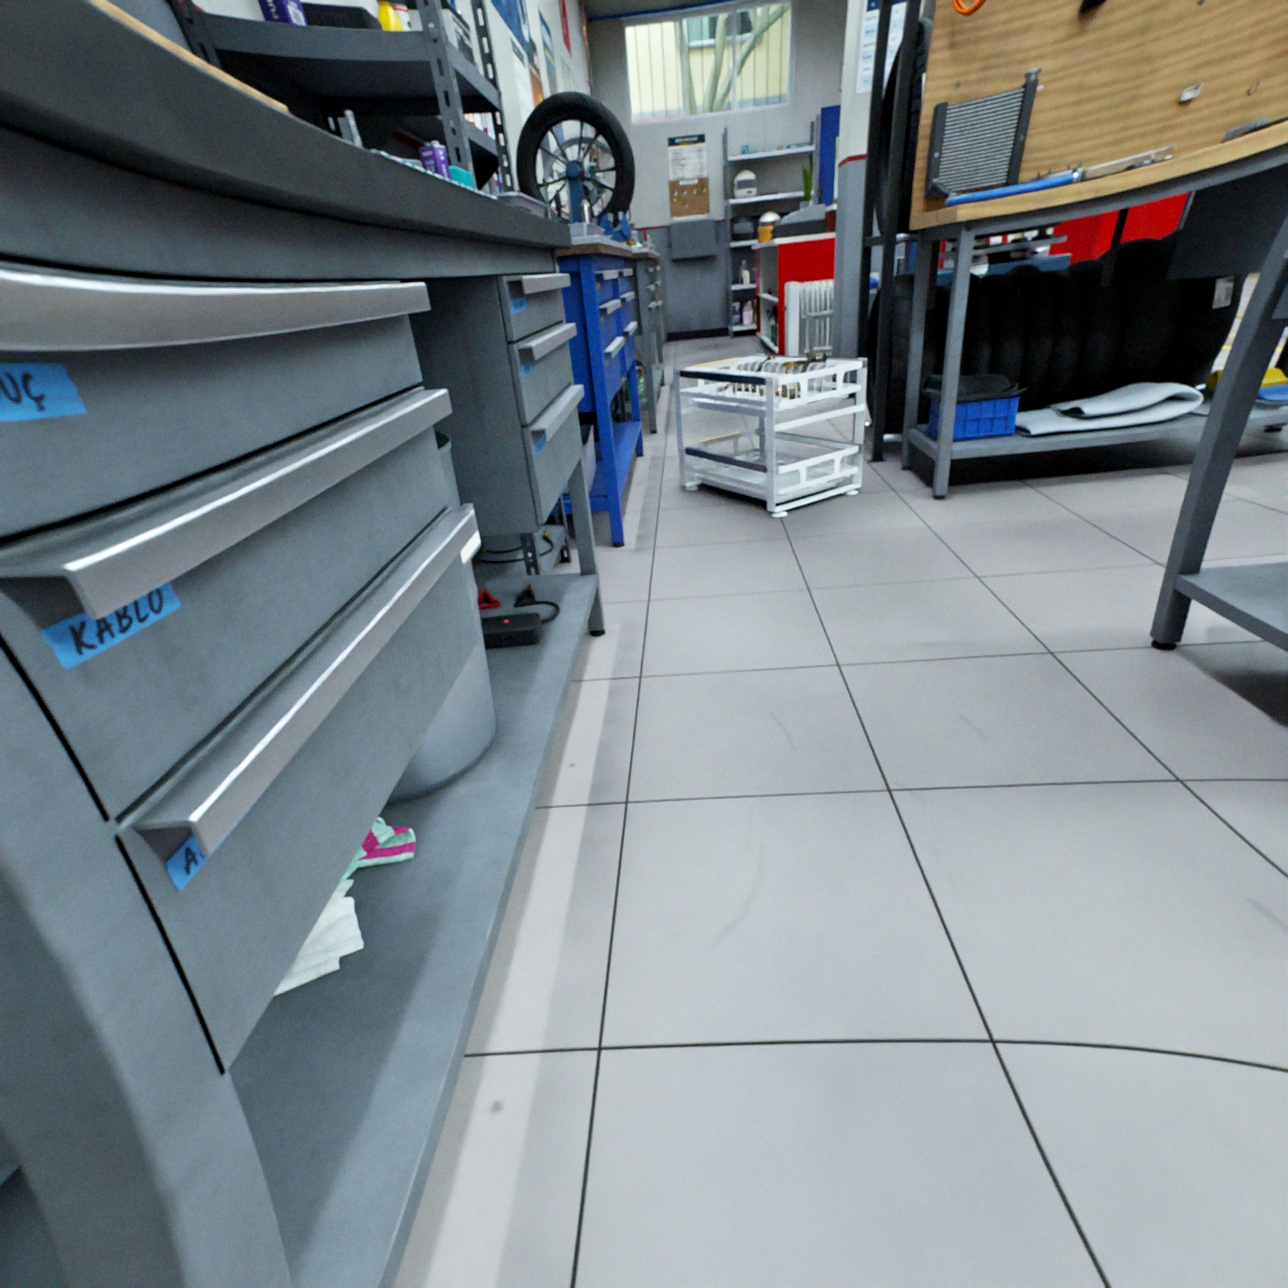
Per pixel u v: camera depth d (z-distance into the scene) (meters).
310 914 0.490
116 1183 0.381
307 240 0.559
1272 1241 0.755
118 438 0.362
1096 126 2.668
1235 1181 0.783
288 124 0.486
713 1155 0.793
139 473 0.371
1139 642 1.676
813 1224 0.740
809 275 6.170
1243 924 1.014
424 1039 0.741
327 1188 0.642
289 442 0.507
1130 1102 0.827
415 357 0.734
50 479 0.329
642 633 1.921
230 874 0.416
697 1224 0.745
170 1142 0.384
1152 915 1.025
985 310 3.000
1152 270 2.965
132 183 0.407
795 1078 0.855
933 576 2.099
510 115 4.186
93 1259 0.398
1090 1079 0.845
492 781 1.105
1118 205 2.346
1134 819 1.185
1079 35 2.585
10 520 0.312
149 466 0.378
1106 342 3.003
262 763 0.403
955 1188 0.761
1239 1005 0.921
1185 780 1.263
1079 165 2.541
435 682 0.725
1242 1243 0.750
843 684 1.611
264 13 1.563
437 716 1.059
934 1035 0.889
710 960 1.002
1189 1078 0.850
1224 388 1.429
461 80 1.828
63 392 0.340
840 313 4.583
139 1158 0.376
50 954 0.325
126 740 0.352
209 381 0.427
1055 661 1.630
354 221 0.643
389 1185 0.635
